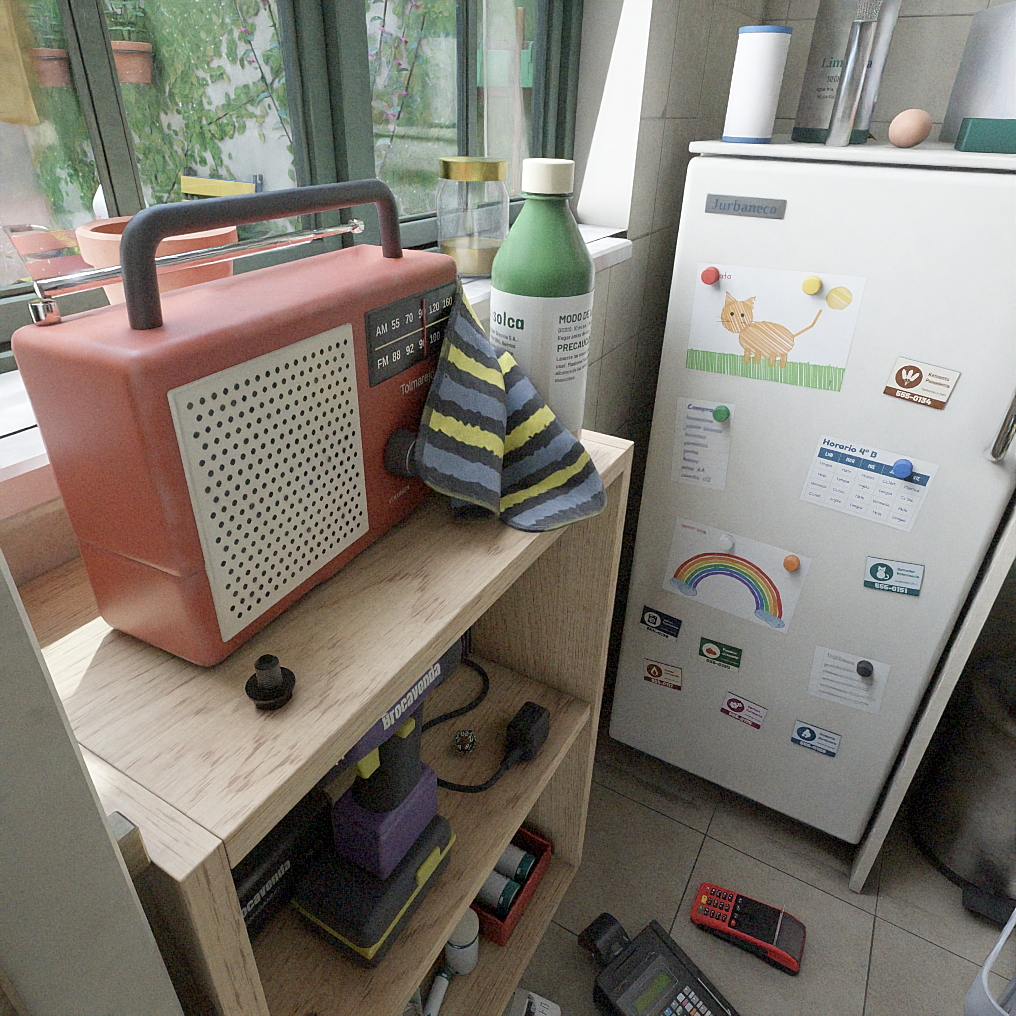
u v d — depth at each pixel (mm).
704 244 946
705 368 1016
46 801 185
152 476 266
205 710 301
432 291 399
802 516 1037
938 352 862
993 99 977
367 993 452
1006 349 827
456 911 500
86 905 206
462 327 424
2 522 323
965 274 816
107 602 324
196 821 256
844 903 1250
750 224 908
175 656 329
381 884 463
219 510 290
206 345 268
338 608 363
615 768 1490
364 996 451
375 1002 448
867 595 1037
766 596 1122
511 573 410
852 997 1118
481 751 622
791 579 1088
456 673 706
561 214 433
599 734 1569
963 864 1261
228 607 309
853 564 1028
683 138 1073
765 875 1291
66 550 392
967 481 906
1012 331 817
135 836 231
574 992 1113
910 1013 1101
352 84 597
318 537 356
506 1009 1042
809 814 1263
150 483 268
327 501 355
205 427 273
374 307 355
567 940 1182
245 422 292
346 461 362
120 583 311
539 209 431
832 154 835
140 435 258
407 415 408
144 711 300
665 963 1101
